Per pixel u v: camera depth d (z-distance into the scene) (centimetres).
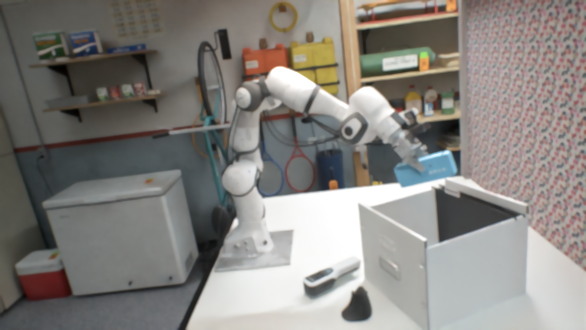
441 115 318.3
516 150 164.2
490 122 186.0
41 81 336.3
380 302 126.1
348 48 257.7
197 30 325.1
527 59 147.9
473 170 214.1
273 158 355.0
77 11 321.0
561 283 123.7
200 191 363.6
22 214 349.5
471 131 210.6
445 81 336.5
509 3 156.2
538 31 138.7
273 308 130.2
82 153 353.6
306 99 132.2
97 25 324.0
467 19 198.9
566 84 126.7
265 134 348.9
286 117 344.8
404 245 111.6
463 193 134.4
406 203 139.9
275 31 325.3
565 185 133.3
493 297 116.9
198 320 129.2
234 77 335.5
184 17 322.3
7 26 324.1
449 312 111.5
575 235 131.0
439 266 106.3
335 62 327.1
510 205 119.1
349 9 251.2
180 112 343.6
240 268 156.5
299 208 210.5
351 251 159.6
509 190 174.6
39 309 320.0
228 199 304.4
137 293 324.3
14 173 346.1
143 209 304.3
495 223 120.1
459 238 106.8
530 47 144.9
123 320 291.1
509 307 116.3
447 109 315.4
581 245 128.4
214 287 147.0
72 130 347.9
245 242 161.5
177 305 300.7
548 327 106.8
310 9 320.7
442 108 318.2
